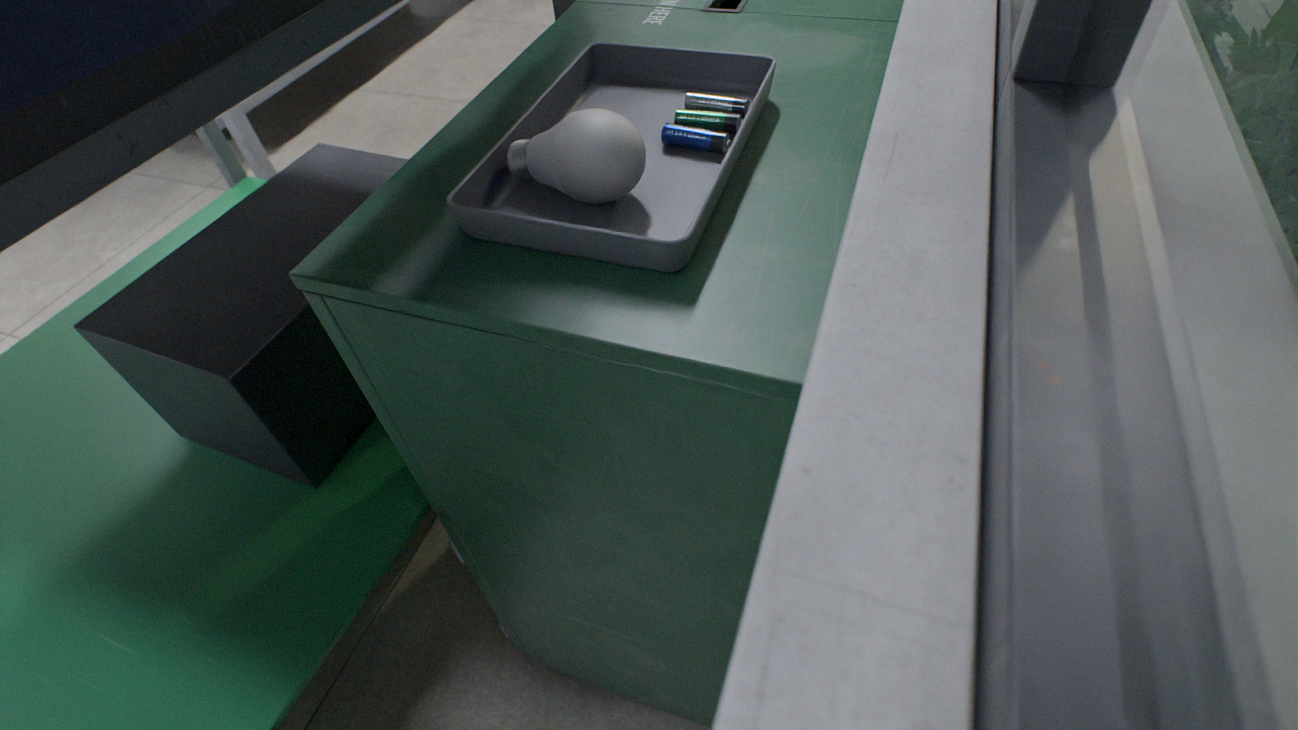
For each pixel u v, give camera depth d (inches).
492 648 38.14
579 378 15.71
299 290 32.87
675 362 14.08
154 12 15.32
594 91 22.09
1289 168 25.04
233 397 30.38
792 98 21.08
